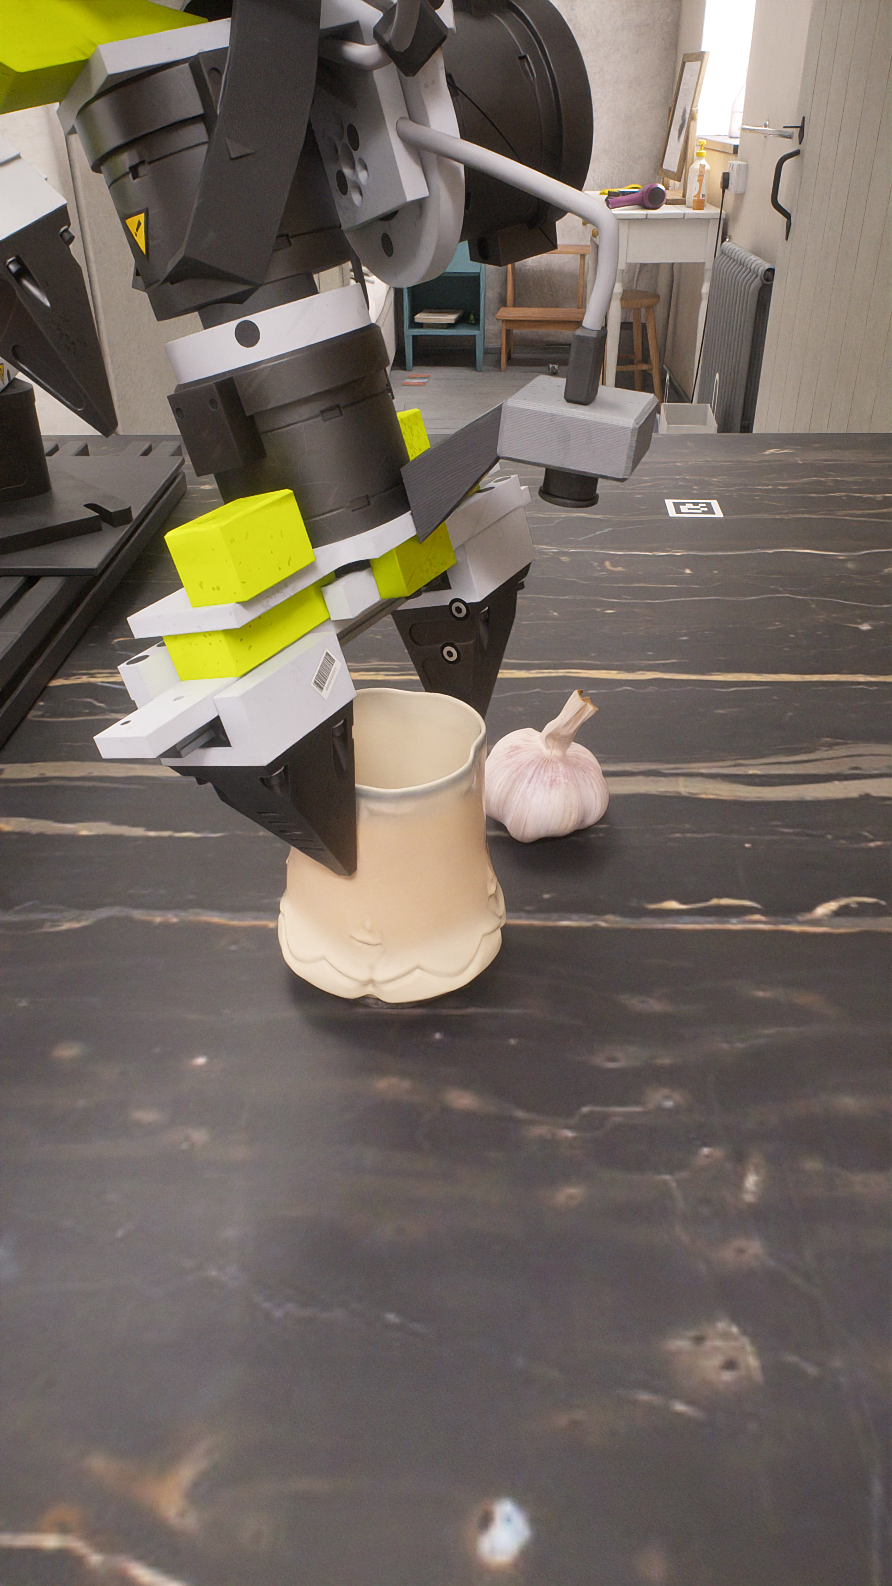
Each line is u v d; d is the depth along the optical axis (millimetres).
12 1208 323
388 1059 372
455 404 4591
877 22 1948
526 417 284
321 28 273
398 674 618
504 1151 340
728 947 419
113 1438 268
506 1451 265
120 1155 339
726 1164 335
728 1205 323
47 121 980
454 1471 261
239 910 440
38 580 652
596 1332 290
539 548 786
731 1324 291
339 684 309
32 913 440
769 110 3296
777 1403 274
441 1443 266
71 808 504
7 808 505
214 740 293
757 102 3435
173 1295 300
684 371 4600
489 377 5018
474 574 364
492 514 371
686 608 693
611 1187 328
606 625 672
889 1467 261
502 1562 245
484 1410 273
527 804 455
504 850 474
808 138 2345
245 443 293
